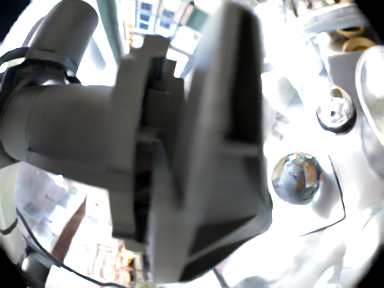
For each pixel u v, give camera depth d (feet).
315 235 0.356
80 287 0.223
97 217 12.774
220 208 0.171
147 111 0.242
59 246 3.611
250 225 0.213
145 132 0.167
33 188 4.532
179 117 0.381
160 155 0.184
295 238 0.445
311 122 0.594
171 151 0.399
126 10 5.312
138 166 0.196
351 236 0.176
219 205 0.169
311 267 0.268
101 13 3.461
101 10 3.267
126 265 5.048
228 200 0.171
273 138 0.850
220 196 0.164
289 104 0.782
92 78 9.884
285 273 0.364
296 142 0.668
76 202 6.339
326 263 0.213
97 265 12.042
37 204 4.862
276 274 0.401
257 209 0.204
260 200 0.197
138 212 0.190
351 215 0.228
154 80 0.227
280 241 0.511
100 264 12.866
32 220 3.201
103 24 4.352
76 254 11.283
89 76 8.945
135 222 0.182
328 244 0.267
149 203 0.215
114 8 3.811
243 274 0.567
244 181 0.172
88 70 8.416
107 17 4.168
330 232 0.292
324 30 0.428
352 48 0.482
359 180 0.248
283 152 0.740
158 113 0.248
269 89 1.012
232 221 0.186
